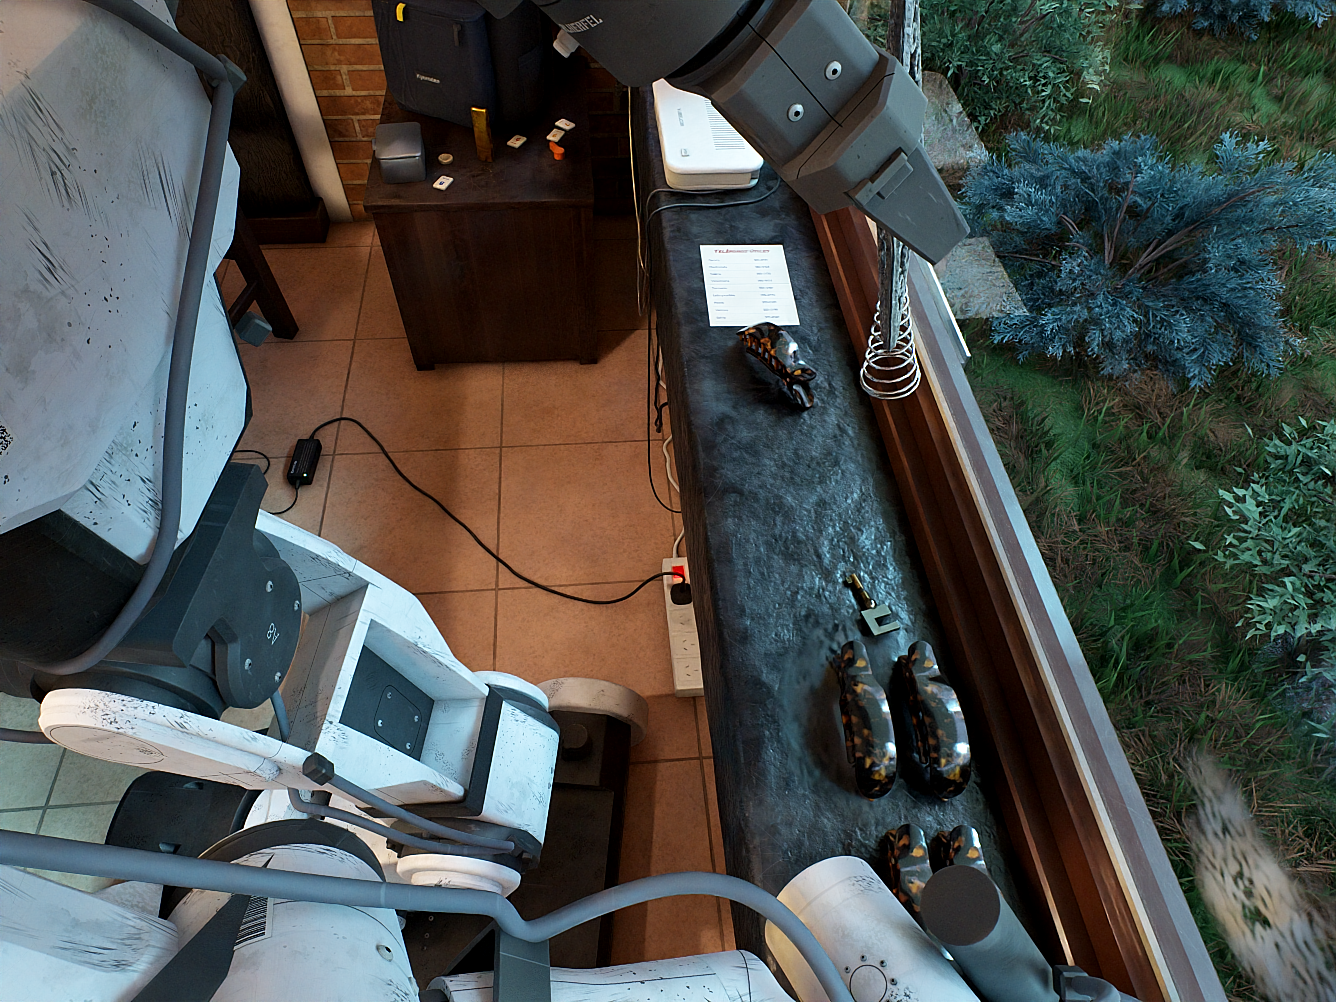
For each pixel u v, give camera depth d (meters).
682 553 1.673
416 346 1.885
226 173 0.387
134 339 0.332
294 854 0.283
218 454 0.426
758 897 0.302
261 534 0.594
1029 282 2.295
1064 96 2.954
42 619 0.358
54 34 0.277
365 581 0.647
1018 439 2.016
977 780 0.669
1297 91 3.065
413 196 1.600
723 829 0.765
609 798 1.197
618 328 2.054
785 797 0.656
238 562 0.516
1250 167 2.782
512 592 1.608
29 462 0.283
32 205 0.272
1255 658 1.716
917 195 0.330
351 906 0.266
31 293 0.276
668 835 1.353
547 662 1.525
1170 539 1.878
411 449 1.808
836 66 0.291
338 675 0.604
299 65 1.926
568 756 1.198
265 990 0.221
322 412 1.863
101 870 0.215
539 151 1.704
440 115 1.699
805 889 0.400
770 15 0.286
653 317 2.081
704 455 0.859
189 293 0.350
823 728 0.690
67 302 0.293
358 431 1.833
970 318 2.271
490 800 0.726
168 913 0.278
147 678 0.508
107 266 0.312
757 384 0.921
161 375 0.370
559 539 1.683
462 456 1.801
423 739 0.740
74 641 0.384
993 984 0.369
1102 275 2.097
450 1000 0.281
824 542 0.800
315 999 0.220
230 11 1.764
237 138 1.986
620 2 0.266
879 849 0.636
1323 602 1.723
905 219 0.336
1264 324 2.156
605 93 2.041
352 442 1.815
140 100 0.321
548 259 1.725
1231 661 1.698
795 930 0.299
